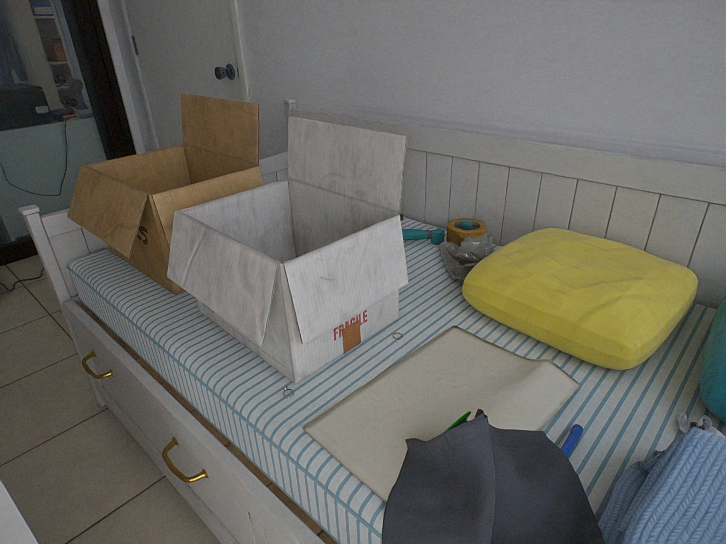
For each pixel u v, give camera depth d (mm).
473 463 617
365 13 1453
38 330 2020
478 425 633
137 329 1080
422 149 1435
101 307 1246
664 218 1056
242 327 807
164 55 2375
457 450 633
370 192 954
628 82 1044
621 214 1116
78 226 1372
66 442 1466
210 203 1015
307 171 1080
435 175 1445
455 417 765
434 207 1493
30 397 1652
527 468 660
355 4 1467
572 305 867
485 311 998
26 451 1440
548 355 905
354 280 853
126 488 1312
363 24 1473
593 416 766
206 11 2002
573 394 811
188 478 963
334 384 855
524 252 1028
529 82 1191
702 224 1011
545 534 594
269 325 846
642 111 1046
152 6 2283
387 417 773
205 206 1008
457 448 632
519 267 974
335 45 1583
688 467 549
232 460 872
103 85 2710
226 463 867
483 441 624
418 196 1522
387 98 1514
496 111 1278
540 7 1110
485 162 1312
